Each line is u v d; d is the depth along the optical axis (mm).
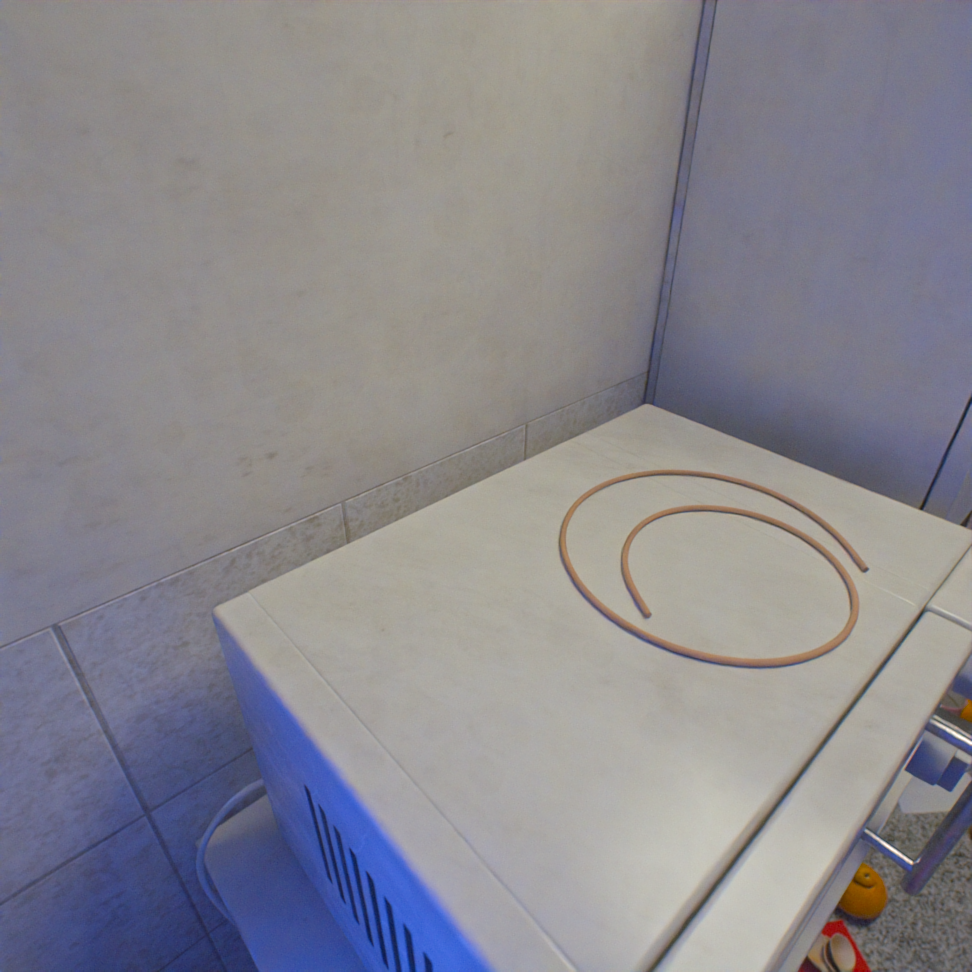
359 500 505
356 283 425
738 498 498
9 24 266
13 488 337
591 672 352
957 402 501
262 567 468
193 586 435
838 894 498
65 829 445
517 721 325
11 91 275
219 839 532
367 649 365
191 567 428
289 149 361
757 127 538
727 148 562
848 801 291
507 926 246
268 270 382
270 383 413
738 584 413
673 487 511
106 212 315
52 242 306
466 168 446
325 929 476
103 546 382
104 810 460
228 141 339
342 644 368
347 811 308
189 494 406
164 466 387
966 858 950
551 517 476
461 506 487
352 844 327
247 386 403
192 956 595
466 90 421
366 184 401
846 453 581
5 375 314
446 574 421
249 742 531
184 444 390
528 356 570
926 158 461
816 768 305
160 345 358
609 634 376
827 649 362
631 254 610
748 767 303
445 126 422
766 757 308
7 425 324
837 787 297
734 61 533
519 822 280
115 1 285
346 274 417
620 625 382
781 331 585
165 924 552
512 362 559
